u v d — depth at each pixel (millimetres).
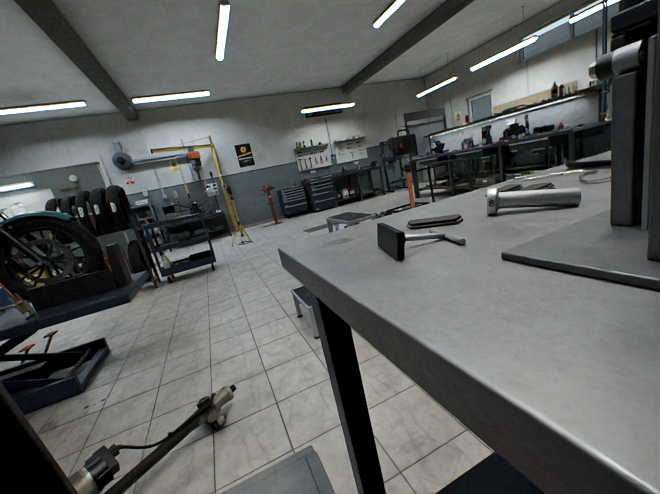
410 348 201
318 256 434
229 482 1113
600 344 153
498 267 269
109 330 2917
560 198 405
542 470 126
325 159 9193
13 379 2120
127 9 3654
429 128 7162
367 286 289
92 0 3383
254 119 8287
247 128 8251
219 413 1376
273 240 5767
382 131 9835
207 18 4188
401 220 557
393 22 5554
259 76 6792
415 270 303
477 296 226
